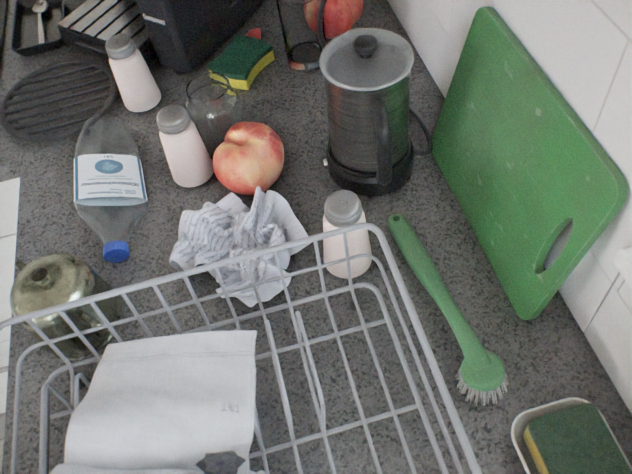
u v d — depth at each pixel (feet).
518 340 2.035
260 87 2.929
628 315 1.723
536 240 1.915
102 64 3.056
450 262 2.242
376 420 1.859
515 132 1.950
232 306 2.020
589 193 1.649
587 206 1.664
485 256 2.243
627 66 1.438
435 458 1.834
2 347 4.132
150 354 1.767
